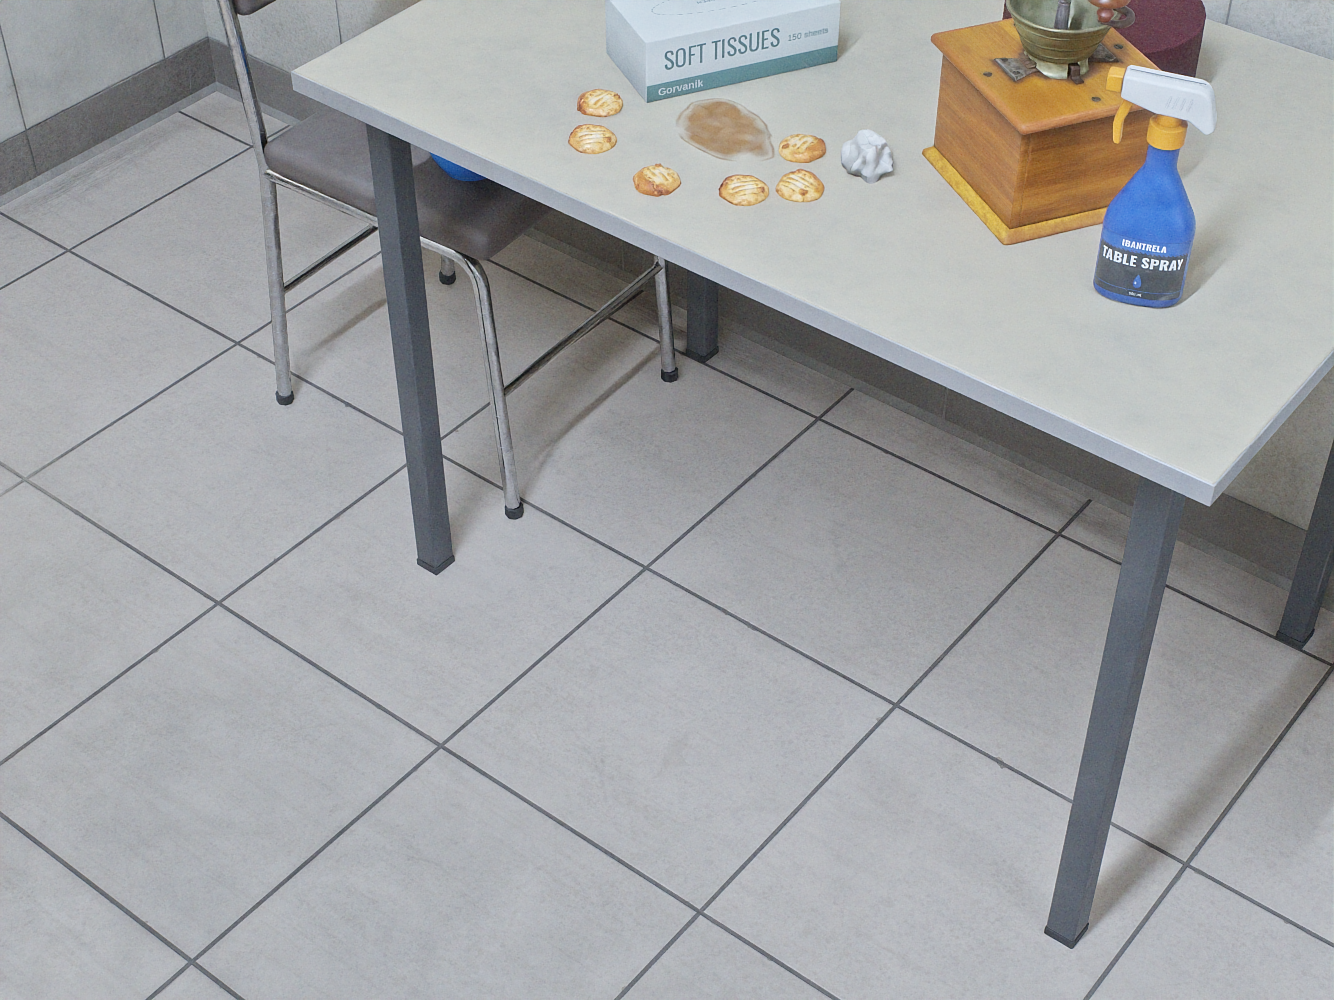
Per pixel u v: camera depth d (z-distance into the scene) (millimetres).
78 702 2481
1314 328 1811
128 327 3060
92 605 2609
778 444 2851
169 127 3494
